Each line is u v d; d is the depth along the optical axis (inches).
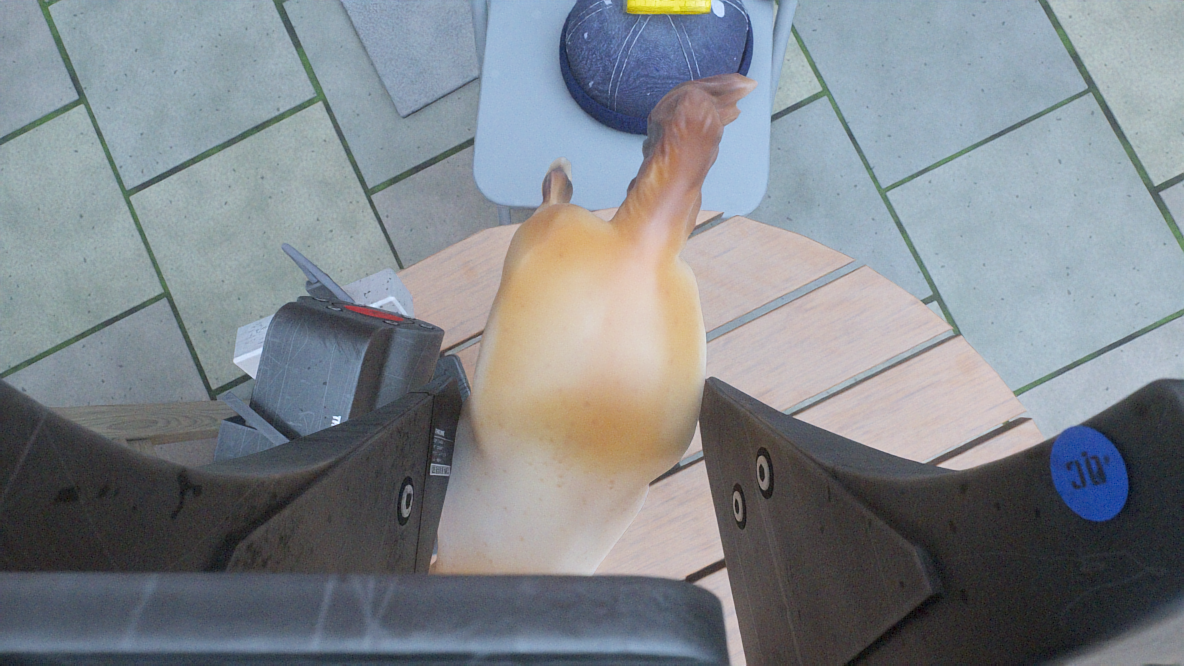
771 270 19.48
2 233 50.84
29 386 49.90
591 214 5.27
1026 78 47.81
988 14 48.25
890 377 19.11
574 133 30.75
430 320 19.88
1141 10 47.72
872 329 19.22
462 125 49.62
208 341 49.46
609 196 30.47
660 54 26.34
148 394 49.40
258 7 51.04
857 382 19.46
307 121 50.24
